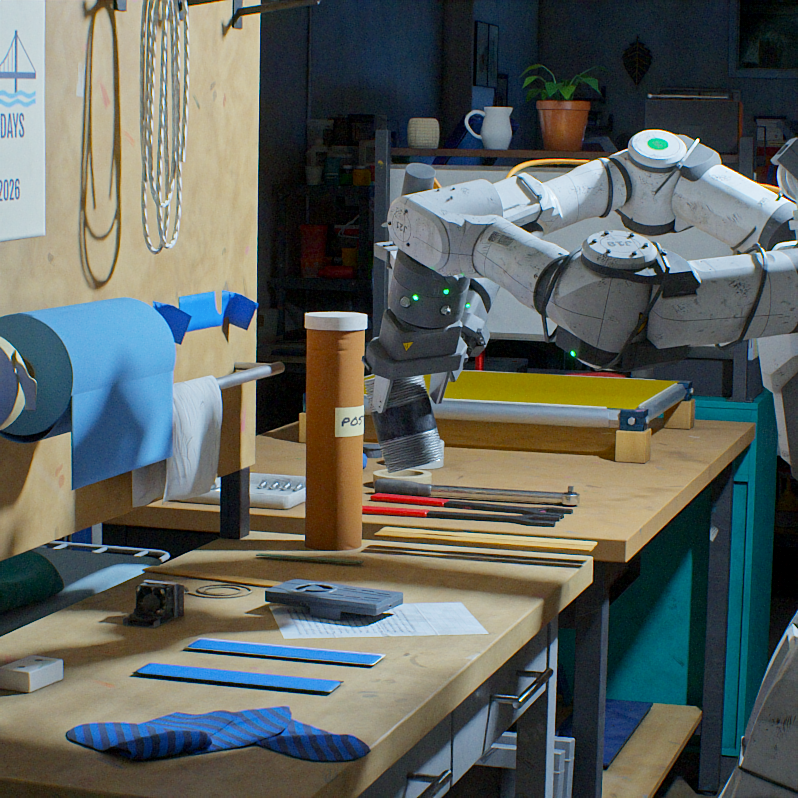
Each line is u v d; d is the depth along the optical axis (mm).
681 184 2736
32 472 2311
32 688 2083
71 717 1995
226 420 2864
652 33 12663
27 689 2079
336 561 2766
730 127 4681
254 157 2915
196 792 1770
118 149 2485
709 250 4675
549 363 8742
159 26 2579
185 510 3414
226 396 2859
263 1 8367
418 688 2135
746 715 4764
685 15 12591
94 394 2121
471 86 10852
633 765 4231
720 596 4610
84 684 2121
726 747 4760
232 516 2932
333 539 2861
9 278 2236
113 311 2223
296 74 8780
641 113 12735
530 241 2188
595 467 3926
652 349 2124
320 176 8435
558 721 4562
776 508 7553
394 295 2351
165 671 2169
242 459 2929
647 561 4772
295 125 8800
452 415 4096
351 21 9432
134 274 2549
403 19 10185
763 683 2551
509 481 3744
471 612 2494
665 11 12625
